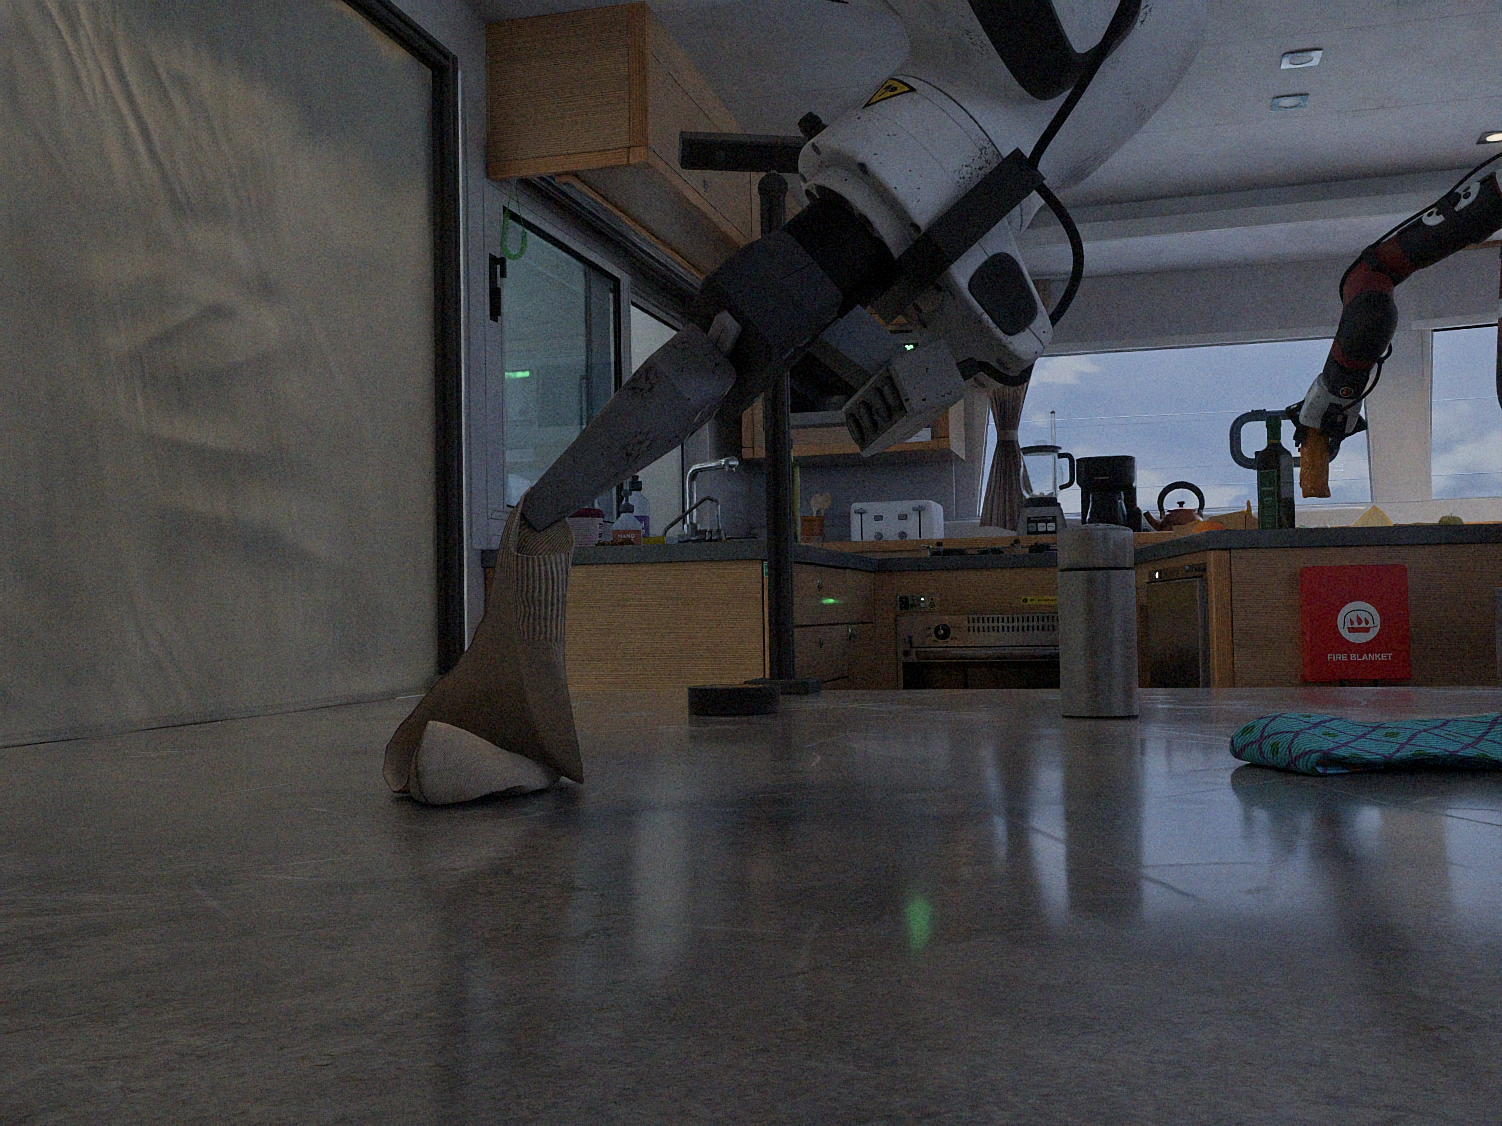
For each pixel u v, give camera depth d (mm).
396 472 1346
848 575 3393
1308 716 630
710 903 353
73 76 928
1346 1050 227
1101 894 355
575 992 271
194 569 1045
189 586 1039
